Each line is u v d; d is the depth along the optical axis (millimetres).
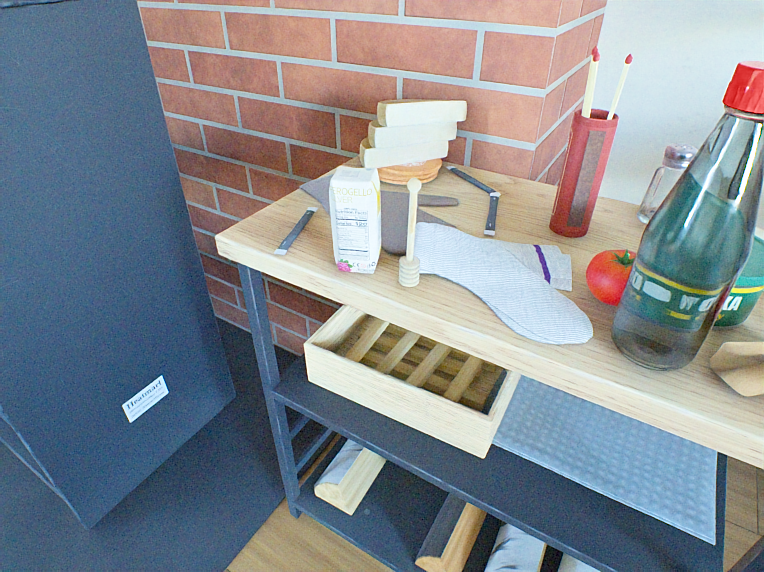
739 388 348
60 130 640
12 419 703
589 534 530
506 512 553
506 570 732
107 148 705
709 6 755
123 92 699
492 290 457
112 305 794
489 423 568
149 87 731
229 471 1006
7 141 590
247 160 1016
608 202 625
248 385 1205
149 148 764
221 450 1048
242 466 1016
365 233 456
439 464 606
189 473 1002
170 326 918
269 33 823
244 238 550
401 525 851
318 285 498
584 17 714
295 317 1215
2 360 665
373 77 760
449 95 708
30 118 604
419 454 618
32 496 953
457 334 427
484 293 454
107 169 715
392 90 754
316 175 932
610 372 376
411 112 623
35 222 649
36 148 621
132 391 885
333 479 845
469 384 703
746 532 894
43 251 670
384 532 841
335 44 768
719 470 593
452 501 842
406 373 701
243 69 895
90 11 624
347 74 783
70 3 601
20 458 999
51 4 583
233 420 1115
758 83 262
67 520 914
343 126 839
